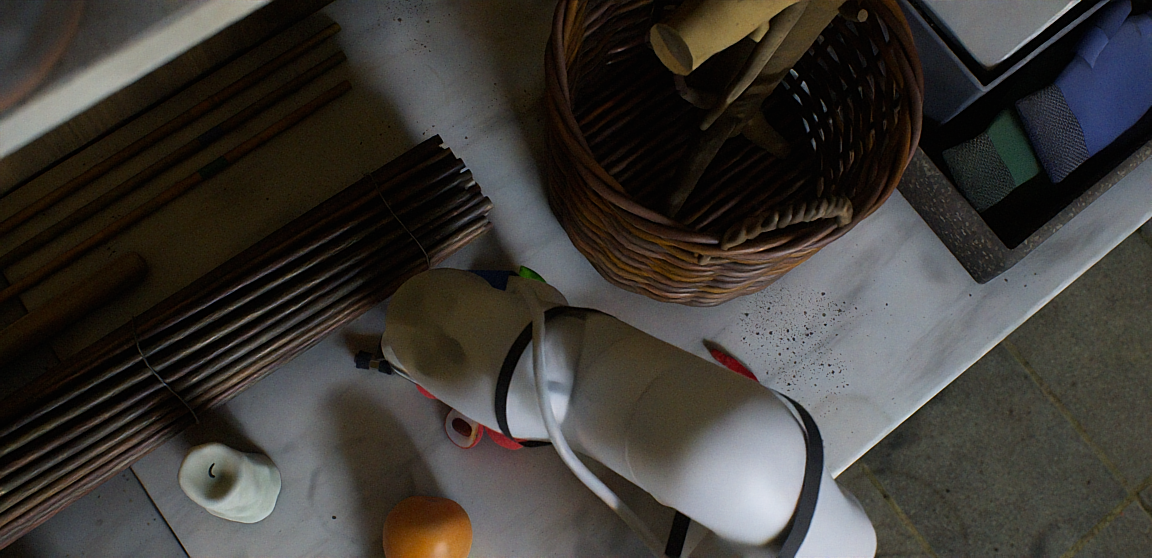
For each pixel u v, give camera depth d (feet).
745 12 2.156
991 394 6.482
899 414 3.165
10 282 3.035
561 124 2.600
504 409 2.078
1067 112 3.245
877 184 2.626
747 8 2.155
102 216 3.110
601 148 3.273
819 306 3.234
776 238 2.564
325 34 3.303
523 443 2.199
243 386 2.874
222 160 3.159
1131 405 6.544
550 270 3.188
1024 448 6.409
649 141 3.297
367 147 3.241
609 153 3.308
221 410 2.991
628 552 2.986
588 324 2.173
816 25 2.649
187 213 3.135
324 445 2.990
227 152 3.174
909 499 6.264
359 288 2.881
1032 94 3.223
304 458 2.976
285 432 2.991
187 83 3.232
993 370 6.525
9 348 2.915
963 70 3.041
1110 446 6.461
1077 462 6.416
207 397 2.777
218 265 3.102
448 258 3.170
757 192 3.295
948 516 6.257
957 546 6.214
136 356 2.712
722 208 3.253
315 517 2.936
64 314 2.952
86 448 2.685
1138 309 6.722
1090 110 3.253
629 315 3.172
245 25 3.175
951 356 3.228
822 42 3.077
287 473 2.961
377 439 3.008
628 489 3.033
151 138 3.160
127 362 2.707
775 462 1.855
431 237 2.900
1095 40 3.277
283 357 2.870
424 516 2.765
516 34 3.389
